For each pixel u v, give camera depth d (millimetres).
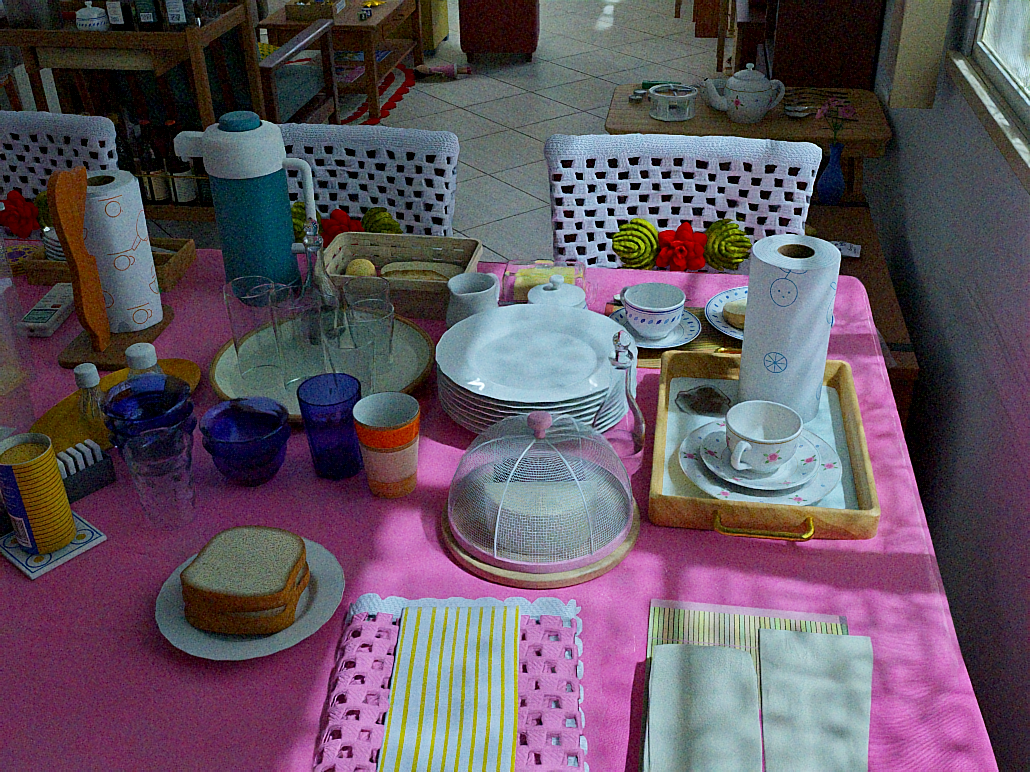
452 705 978
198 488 1303
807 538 1156
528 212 4065
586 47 6163
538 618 1082
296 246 1717
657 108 2970
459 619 1073
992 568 1817
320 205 1947
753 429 1306
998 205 1918
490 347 1449
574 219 1806
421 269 1746
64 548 1198
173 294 1758
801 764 935
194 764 951
